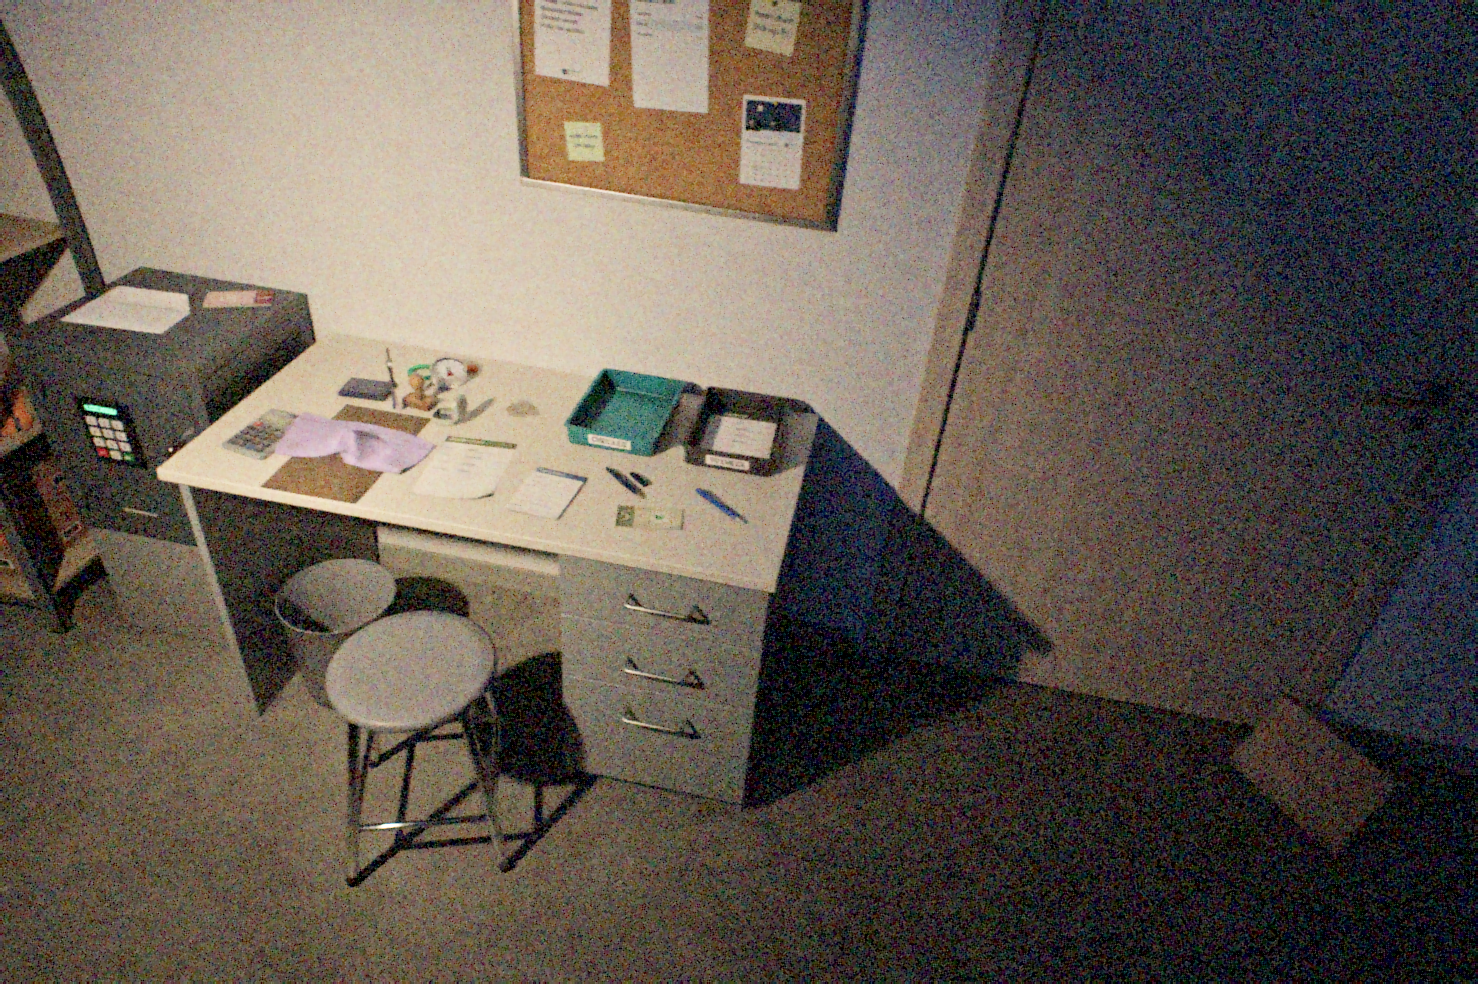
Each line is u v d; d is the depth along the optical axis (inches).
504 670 97.62
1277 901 83.55
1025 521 90.57
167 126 83.71
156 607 95.87
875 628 100.79
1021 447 86.21
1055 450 85.77
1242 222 72.19
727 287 82.55
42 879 76.35
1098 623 95.81
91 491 87.57
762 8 69.35
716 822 85.21
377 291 89.22
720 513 74.20
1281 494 84.23
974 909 80.53
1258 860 86.78
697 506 74.69
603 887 79.33
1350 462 81.40
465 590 106.71
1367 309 74.11
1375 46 64.59
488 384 87.06
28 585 95.32
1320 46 65.07
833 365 84.91
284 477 73.05
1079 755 94.97
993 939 78.49
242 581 83.93
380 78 77.89
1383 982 78.72
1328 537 85.77
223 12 77.22
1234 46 65.91
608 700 79.82
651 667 76.65
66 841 78.90
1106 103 69.32
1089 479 86.81
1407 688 93.44
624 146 76.83
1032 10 66.36
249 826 81.12
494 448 78.80
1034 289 77.89
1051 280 77.23
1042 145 71.68
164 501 86.58
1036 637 98.26
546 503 73.08
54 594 95.35
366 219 85.25
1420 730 96.03
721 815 85.84
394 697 69.81
